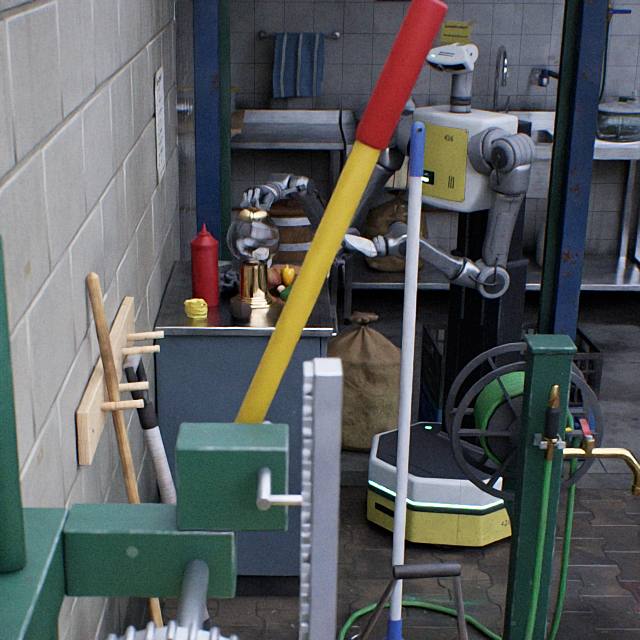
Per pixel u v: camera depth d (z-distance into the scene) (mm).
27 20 1843
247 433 1365
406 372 2605
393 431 4555
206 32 4252
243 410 1417
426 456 4348
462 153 3875
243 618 3865
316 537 1013
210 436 1357
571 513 3380
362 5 6615
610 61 6707
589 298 7080
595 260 6957
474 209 3935
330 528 1010
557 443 2996
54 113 2066
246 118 6819
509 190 3791
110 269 2743
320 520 1007
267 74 6749
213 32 4252
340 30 6662
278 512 1356
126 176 3005
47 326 2021
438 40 6676
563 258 4527
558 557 4240
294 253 5578
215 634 1070
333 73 6743
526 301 7019
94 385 2408
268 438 1353
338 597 3985
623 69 6722
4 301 1183
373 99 1289
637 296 7123
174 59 4265
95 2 2496
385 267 6672
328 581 1028
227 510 1356
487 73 6736
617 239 7060
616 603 3960
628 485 4774
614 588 4048
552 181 4507
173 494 2918
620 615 3893
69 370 2255
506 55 6434
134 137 3156
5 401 1213
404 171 6209
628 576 4122
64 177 2161
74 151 2261
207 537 1368
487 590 4033
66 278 2195
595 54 4267
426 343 5107
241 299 3820
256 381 1403
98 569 1383
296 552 3910
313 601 1035
